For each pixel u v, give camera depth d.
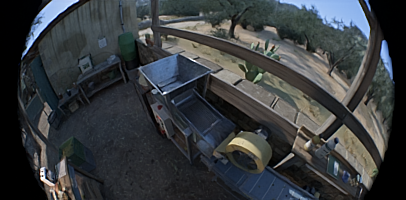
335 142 0.319
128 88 2.760
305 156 0.450
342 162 0.318
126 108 2.245
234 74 1.462
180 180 1.350
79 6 1.037
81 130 1.571
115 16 2.066
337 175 0.265
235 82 1.343
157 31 1.363
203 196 1.194
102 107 2.172
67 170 0.396
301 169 0.843
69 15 0.880
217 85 1.034
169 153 1.651
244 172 0.772
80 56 1.799
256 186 0.766
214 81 1.038
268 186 0.749
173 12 22.791
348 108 0.300
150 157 1.554
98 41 2.067
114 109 2.179
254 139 0.656
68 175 0.365
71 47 1.429
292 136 0.671
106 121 1.907
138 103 2.390
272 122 0.769
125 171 1.287
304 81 0.487
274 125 0.765
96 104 2.213
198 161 1.596
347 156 0.474
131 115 2.122
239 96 0.905
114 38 2.424
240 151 0.662
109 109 2.158
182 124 1.035
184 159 1.604
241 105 0.932
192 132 0.907
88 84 2.368
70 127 1.504
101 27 1.928
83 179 0.858
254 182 0.797
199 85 1.547
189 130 0.914
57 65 1.199
